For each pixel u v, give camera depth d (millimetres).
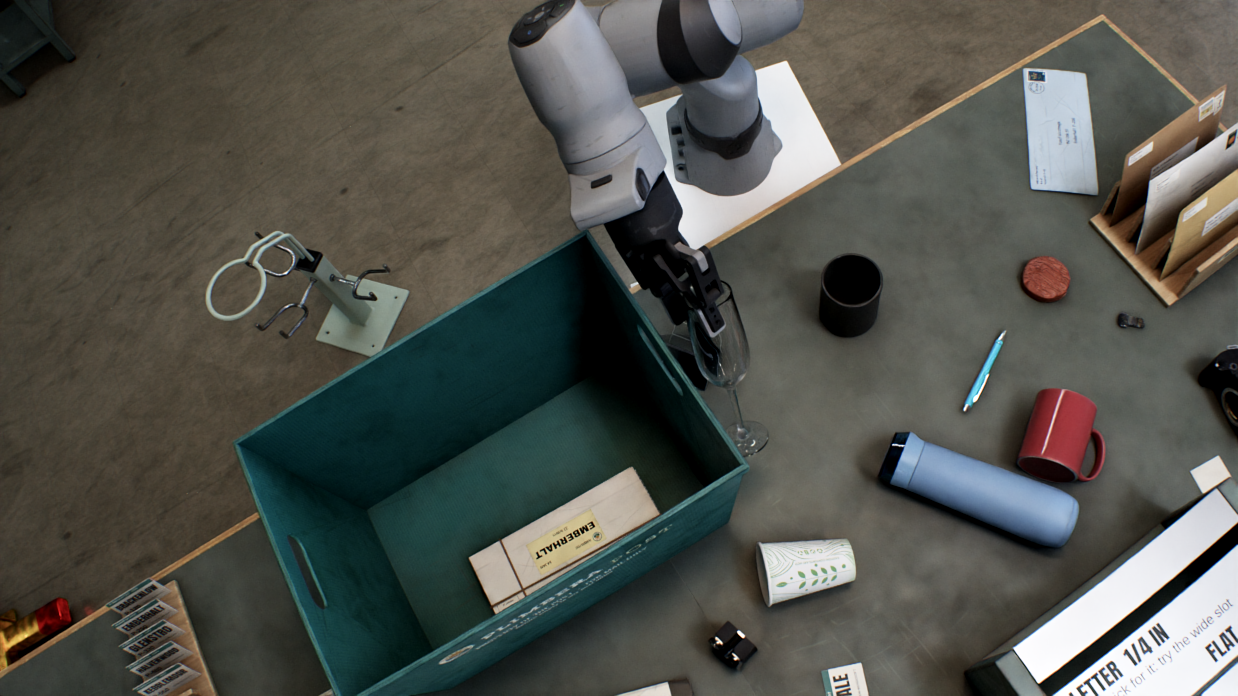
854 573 1065
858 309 1161
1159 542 900
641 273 944
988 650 1044
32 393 2343
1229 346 1098
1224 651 839
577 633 1118
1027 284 1225
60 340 2407
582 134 788
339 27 2776
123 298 2436
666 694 1066
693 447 1086
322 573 970
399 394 1062
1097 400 1157
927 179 1333
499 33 2660
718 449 950
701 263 840
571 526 1130
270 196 2512
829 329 1243
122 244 2524
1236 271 1205
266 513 932
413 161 2491
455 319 1014
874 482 1152
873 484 1152
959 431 1166
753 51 2503
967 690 1027
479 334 1057
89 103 2828
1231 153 1170
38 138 2802
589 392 1250
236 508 2111
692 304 883
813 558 1060
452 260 2332
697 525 1036
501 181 2420
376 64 2677
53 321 2442
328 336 2278
